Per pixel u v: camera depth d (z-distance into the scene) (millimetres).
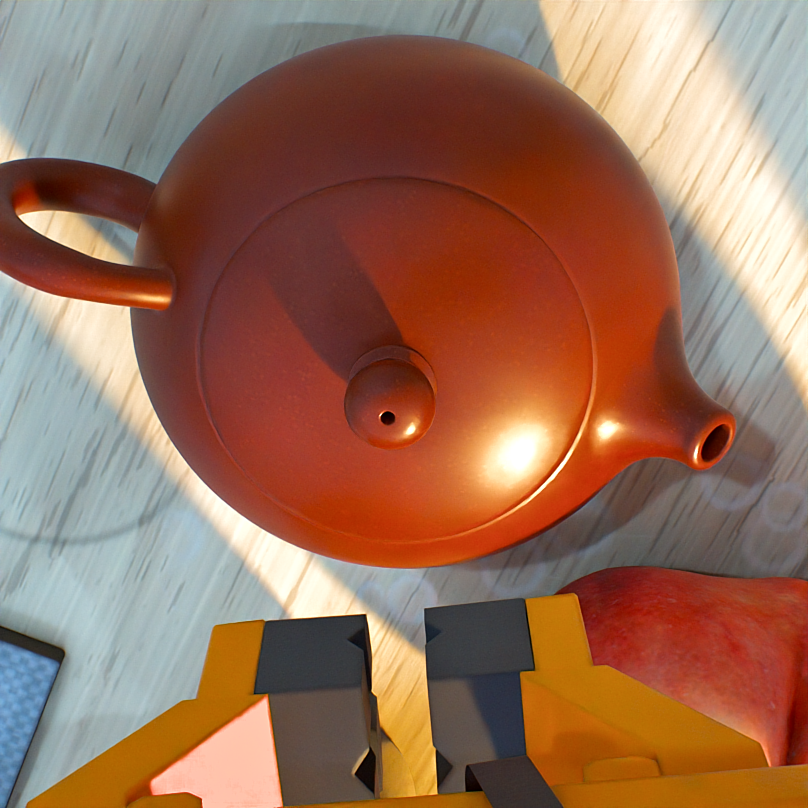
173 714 142
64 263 256
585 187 255
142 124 306
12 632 347
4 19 300
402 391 240
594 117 266
